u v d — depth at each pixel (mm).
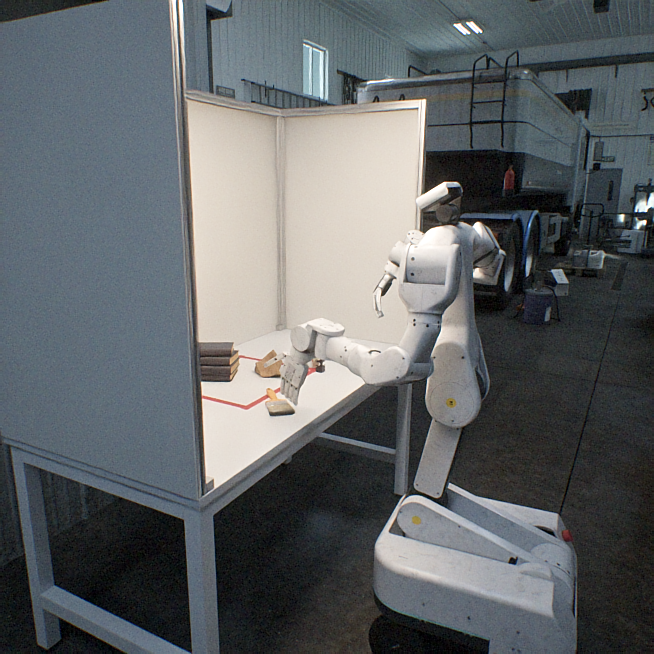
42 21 1212
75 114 1223
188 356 1214
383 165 2472
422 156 2352
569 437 3404
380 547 1734
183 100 1110
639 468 3030
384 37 16100
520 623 1519
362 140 2494
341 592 2084
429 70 18694
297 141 2647
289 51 12188
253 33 11063
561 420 3655
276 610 1994
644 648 1840
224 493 1405
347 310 2708
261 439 1616
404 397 2592
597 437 3407
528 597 1525
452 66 18313
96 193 1243
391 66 16806
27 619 1948
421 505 1743
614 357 5045
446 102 7189
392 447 3257
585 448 3260
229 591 2086
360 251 2610
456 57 18200
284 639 1866
